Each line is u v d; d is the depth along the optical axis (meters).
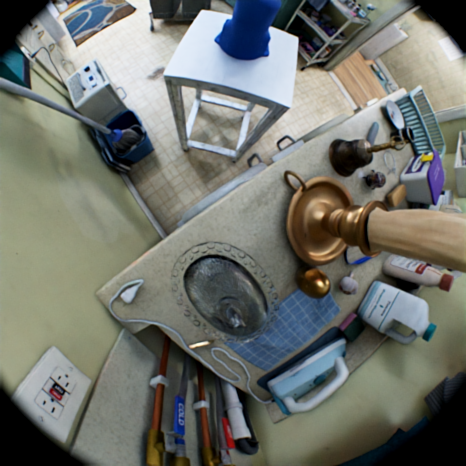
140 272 0.328
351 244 0.265
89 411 0.101
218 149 1.094
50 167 0.350
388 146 0.250
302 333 0.413
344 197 0.367
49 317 0.167
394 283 0.487
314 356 0.407
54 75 0.468
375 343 0.387
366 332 0.447
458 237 0.085
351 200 0.364
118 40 0.934
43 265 0.213
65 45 0.769
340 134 0.384
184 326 0.354
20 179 0.216
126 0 0.808
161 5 0.713
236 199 0.350
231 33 0.338
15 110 0.201
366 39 0.732
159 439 0.122
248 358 0.391
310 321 0.414
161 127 1.138
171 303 0.345
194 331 0.359
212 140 1.214
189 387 0.328
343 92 1.383
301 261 0.390
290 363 0.418
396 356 0.304
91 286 0.317
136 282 0.319
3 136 0.161
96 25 0.808
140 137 0.934
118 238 0.580
